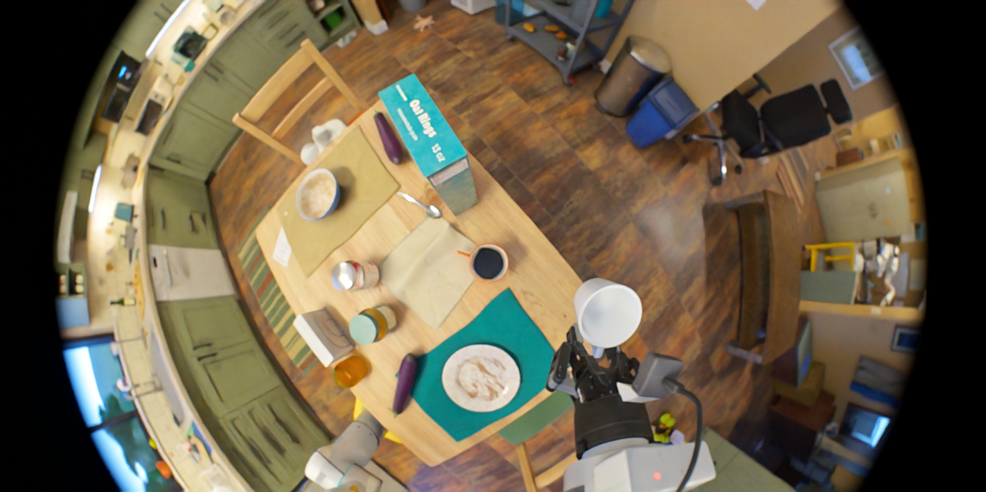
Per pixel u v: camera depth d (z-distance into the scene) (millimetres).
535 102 1393
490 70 1404
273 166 1389
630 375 264
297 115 706
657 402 1319
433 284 611
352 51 1424
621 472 99
